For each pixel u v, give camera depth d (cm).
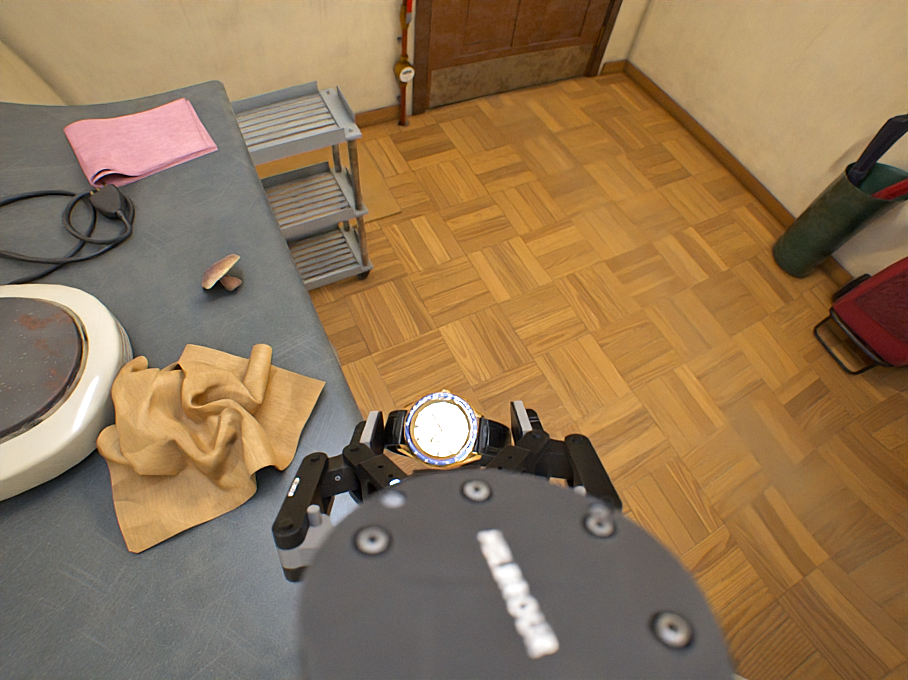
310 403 47.9
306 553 18.0
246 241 59.3
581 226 190.9
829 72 169.8
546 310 168.1
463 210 188.5
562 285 174.6
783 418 156.0
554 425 146.5
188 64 149.8
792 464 147.6
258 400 44.7
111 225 58.5
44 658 37.2
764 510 138.9
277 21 153.1
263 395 45.4
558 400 150.9
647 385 157.3
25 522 41.1
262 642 38.1
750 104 198.3
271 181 138.2
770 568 130.2
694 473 143.2
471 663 5.2
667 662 5.4
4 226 56.7
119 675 36.6
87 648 37.3
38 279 53.4
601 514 8.2
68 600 38.6
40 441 38.5
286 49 163.2
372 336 155.5
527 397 150.3
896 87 159.5
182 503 42.1
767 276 188.8
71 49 135.6
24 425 38.5
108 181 61.3
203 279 52.4
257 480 45.1
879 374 170.0
